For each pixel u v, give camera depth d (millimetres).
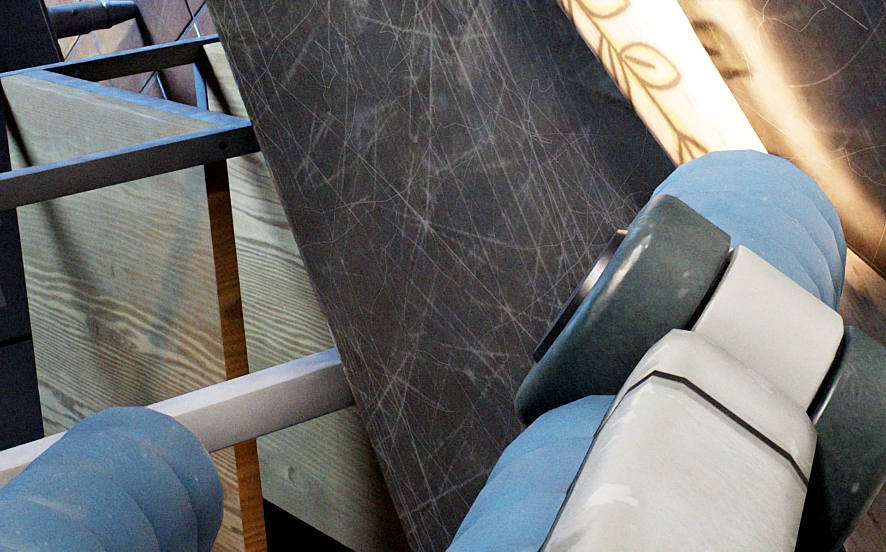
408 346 406
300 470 1889
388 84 396
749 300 96
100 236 1649
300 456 1884
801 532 93
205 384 1515
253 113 449
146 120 1531
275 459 1932
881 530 285
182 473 151
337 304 430
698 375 89
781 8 295
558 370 95
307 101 427
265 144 447
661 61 305
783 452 87
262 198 1866
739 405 89
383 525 1764
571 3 320
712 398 88
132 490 145
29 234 1793
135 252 1591
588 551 71
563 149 349
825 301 122
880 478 93
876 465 93
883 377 96
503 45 360
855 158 287
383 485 1753
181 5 2536
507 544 79
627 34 310
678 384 87
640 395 86
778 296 97
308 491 1881
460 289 386
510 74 359
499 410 380
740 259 98
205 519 152
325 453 1839
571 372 94
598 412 92
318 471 1857
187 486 151
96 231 1654
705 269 96
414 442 410
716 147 298
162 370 1582
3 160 2372
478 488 392
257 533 1508
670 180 136
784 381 94
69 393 1770
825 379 96
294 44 427
